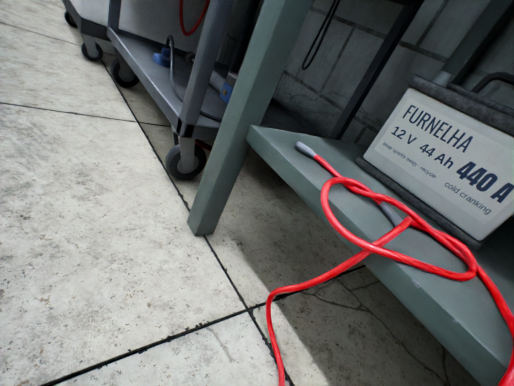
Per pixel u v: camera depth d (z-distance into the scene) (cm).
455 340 21.8
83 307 33.0
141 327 33.8
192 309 38.5
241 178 74.1
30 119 57.6
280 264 53.2
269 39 33.1
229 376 33.4
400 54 77.0
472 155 34.8
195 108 48.0
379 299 56.9
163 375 30.8
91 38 93.1
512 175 32.4
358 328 48.2
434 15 70.5
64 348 29.1
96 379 28.2
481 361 20.6
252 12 100.9
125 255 41.0
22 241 36.4
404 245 28.6
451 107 36.2
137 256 41.7
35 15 112.8
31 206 41.2
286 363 37.7
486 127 33.7
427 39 71.8
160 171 61.6
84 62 94.4
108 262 39.0
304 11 33.0
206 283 42.9
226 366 34.2
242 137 40.6
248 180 74.8
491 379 20.2
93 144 59.5
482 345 20.6
